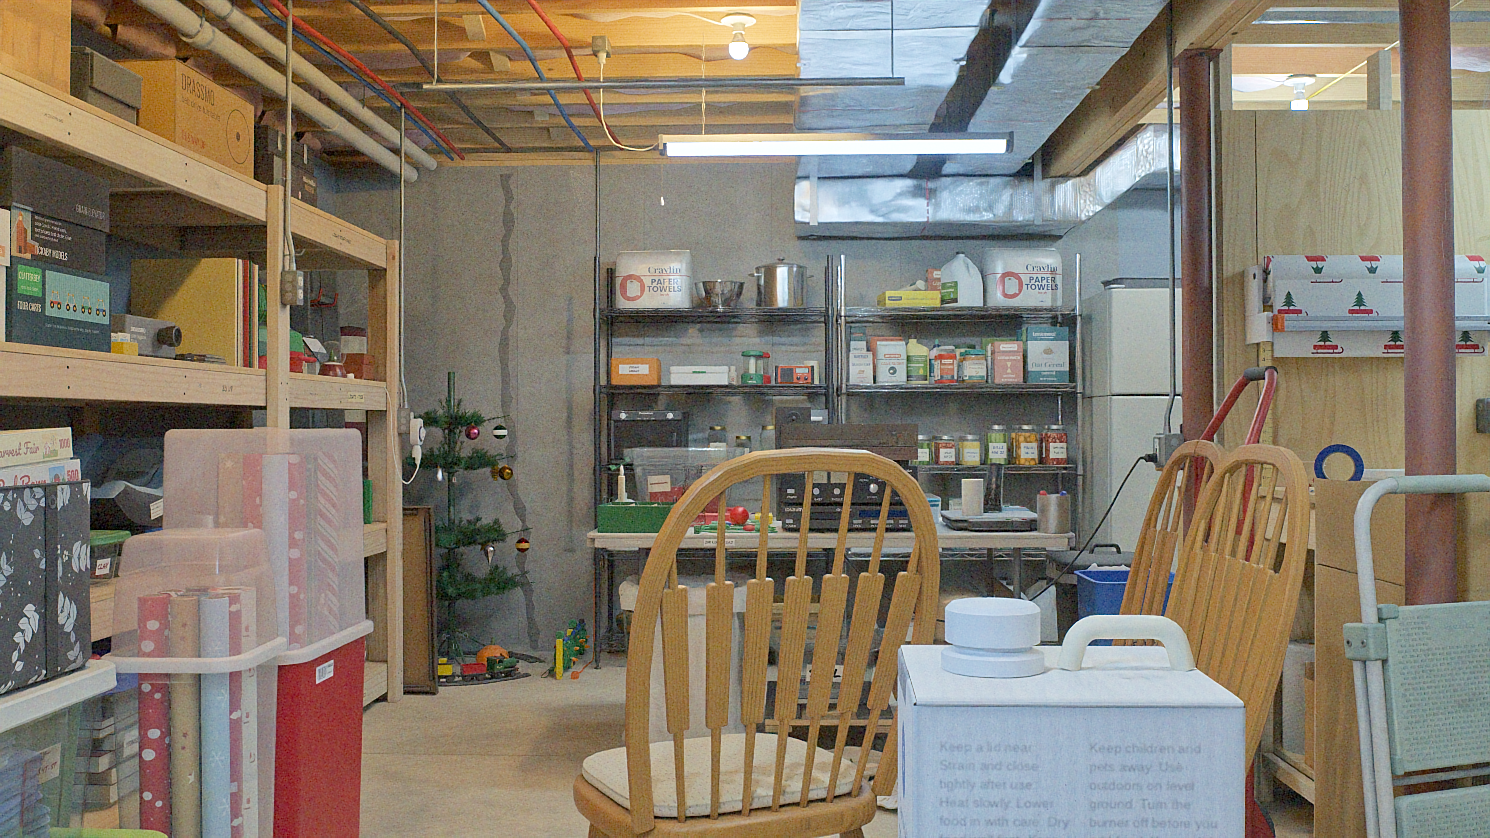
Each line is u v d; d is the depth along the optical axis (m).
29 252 2.735
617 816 2.172
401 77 5.022
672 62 4.985
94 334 2.983
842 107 4.530
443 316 6.312
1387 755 2.252
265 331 4.178
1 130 2.822
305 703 2.715
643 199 6.281
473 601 5.731
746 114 5.788
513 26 4.599
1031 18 3.559
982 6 3.417
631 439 6.159
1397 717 2.265
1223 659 2.325
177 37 4.642
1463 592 2.551
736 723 4.173
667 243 6.276
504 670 5.547
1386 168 3.808
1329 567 2.985
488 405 6.301
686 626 2.040
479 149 6.475
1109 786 0.589
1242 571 2.323
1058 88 4.270
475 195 6.311
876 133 4.435
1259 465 2.342
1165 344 5.465
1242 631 2.260
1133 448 5.467
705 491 1.991
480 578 6.296
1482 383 3.793
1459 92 5.315
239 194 3.738
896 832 3.466
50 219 2.816
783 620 2.113
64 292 2.855
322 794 2.822
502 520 6.294
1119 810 0.589
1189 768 0.587
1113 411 5.472
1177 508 2.957
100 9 4.163
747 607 2.077
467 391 6.305
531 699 5.175
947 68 4.015
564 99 5.408
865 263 6.241
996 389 6.214
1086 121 5.071
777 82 3.268
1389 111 3.808
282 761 2.661
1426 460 2.416
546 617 6.283
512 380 6.297
